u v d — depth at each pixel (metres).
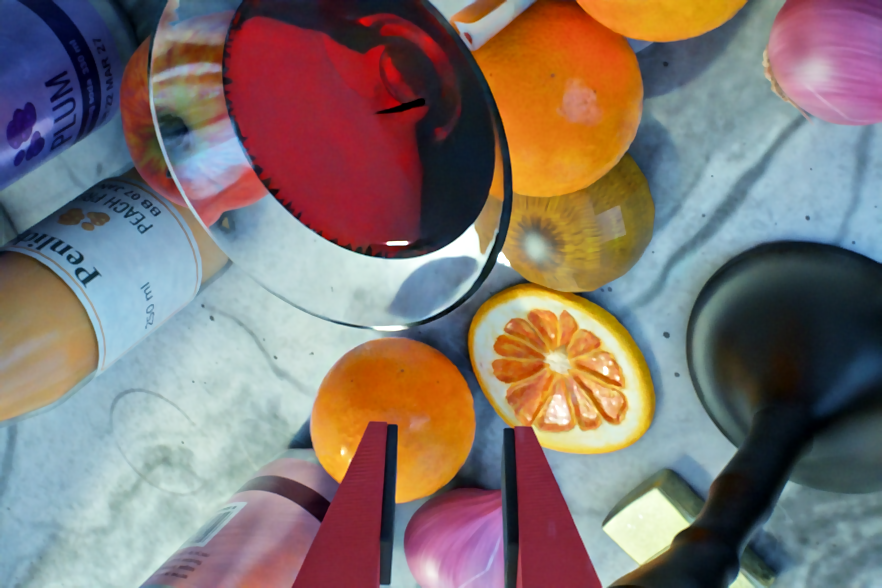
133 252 0.604
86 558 0.823
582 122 0.481
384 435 0.297
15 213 0.720
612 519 0.608
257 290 0.665
